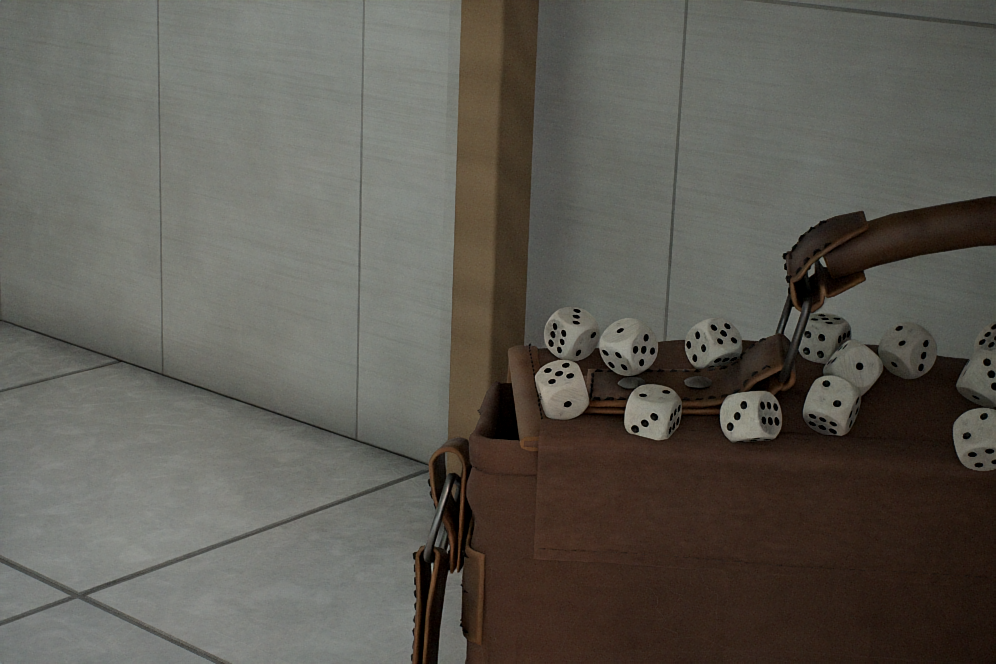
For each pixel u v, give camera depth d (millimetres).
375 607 1229
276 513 1383
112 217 1705
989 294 1147
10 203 1806
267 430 1563
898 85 1161
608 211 1329
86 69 1689
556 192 1357
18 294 1826
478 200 1301
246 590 1247
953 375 699
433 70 1413
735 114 1244
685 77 1264
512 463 643
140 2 1622
